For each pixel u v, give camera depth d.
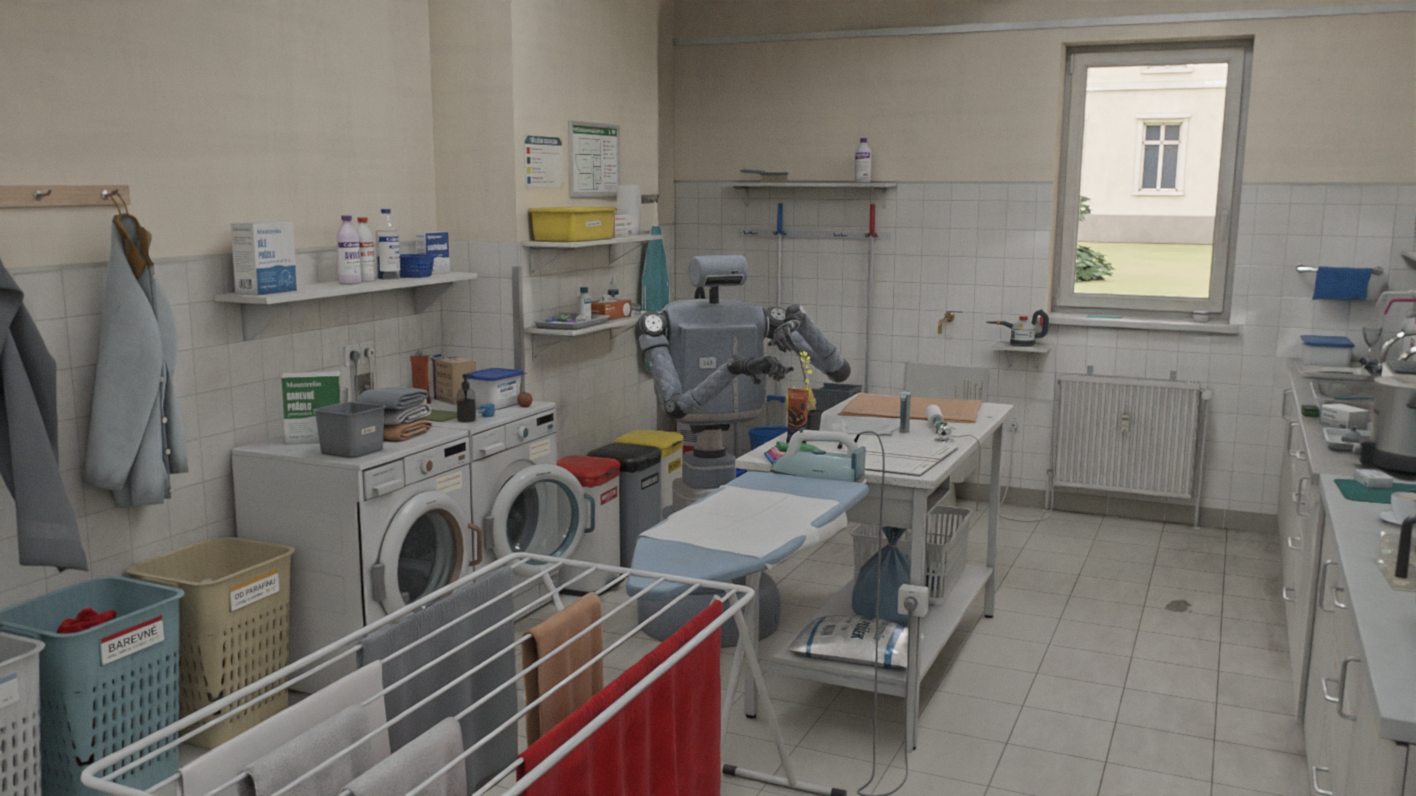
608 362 5.665
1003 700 4.077
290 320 4.290
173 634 3.452
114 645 3.264
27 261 3.341
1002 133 6.247
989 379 6.495
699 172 6.989
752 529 2.942
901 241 6.565
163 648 3.425
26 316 3.197
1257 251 5.846
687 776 2.197
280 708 3.913
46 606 3.438
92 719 3.238
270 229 3.961
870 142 6.542
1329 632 3.133
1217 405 6.042
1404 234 5.579
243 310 4.067
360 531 3.856
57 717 3.234
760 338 4.551
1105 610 4.938
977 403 4.679
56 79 3.377
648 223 5.933
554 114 5.054
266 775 1.634
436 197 4.998
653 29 5.815
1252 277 5.875
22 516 3.088
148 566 3.755
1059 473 6.303
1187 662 4.405
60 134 3.402
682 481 4.703
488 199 4.894
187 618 3.606
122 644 3.288
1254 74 5.721
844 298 6.756
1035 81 6.136
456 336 5.074
